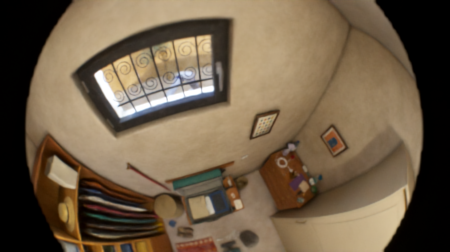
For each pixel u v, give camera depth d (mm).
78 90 248
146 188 1300
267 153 1776
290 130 1421
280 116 1045
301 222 884
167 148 822
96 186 691
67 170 315
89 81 283
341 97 803
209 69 5604
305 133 1468
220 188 1779
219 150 1120
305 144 1507
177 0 220
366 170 570
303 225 894
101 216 513
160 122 650
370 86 432
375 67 302
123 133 594
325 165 1179
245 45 451
